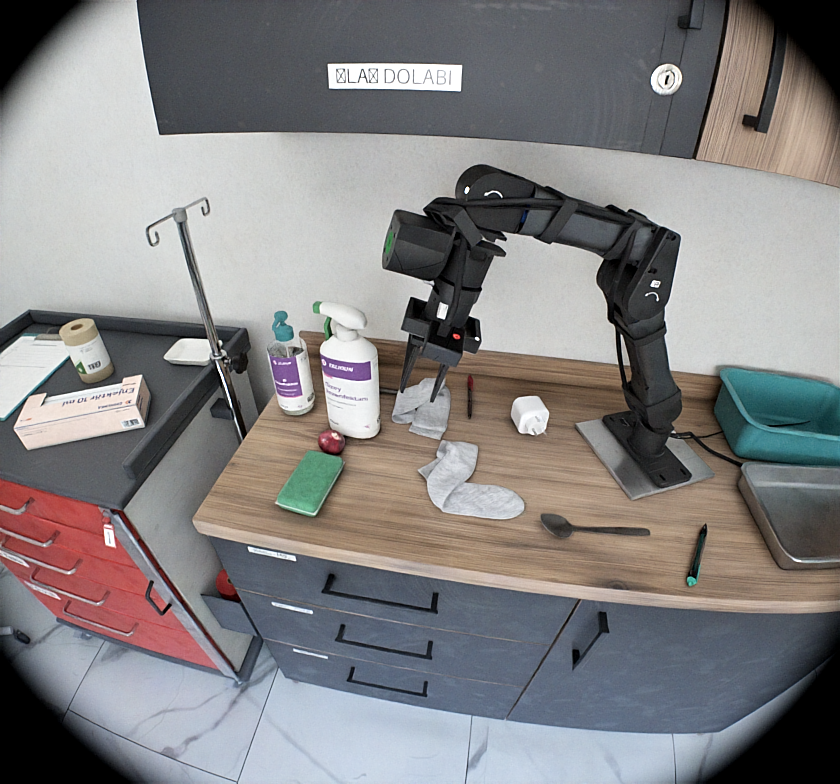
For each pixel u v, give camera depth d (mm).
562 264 840
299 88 449
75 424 719
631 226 492
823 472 719
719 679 771
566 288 867
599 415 897
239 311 1034
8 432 743
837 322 796
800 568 593
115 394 761
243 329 988
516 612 696
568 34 381
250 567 759
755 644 669
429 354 474
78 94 776
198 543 907
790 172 409
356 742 1107
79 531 731
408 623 789
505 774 1044
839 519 670
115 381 880
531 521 688
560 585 606
